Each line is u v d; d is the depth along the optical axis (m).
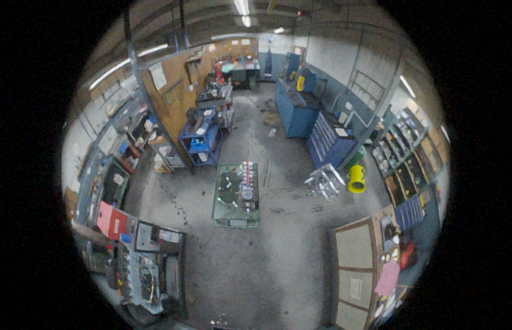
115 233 0.393
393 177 1.729
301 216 1.671
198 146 1.716
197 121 1.503
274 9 1.417
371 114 1.009
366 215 1.550
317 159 2.039
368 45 0.541
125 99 1.491
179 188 1.879
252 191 0.878
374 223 0.676
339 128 1.519
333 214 1.651
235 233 1.532
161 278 0.925
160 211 1.596
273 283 1.120
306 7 1.064
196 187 1.911
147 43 1.391
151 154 2.333
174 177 2.000
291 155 2.339
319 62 1.975
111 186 1.359
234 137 2.600
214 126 2.106
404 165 1.347
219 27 2.507
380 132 2.100
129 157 1.988
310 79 1.883
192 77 1.585
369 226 0.728
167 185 1.894
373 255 0.539
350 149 1.556
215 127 2.088
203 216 1.643
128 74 1.322
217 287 1.050
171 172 2.004
